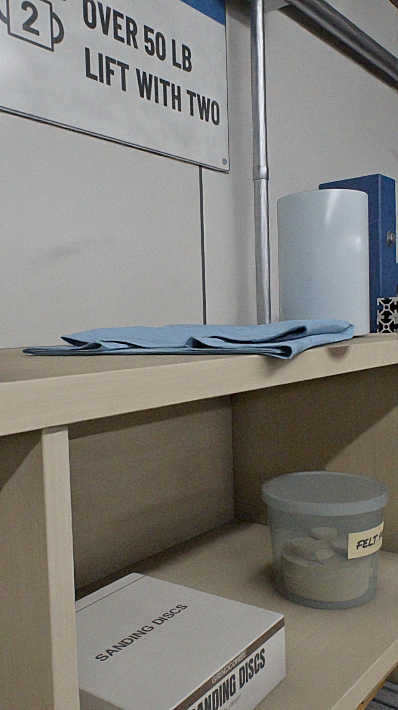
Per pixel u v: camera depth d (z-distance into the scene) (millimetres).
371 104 1123
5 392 209
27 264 559
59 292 587
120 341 402
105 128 624
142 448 657
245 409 766
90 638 407
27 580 237
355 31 988
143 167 672
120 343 392
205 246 758
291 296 543
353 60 1064
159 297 695
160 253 695
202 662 374
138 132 660
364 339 498
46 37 567
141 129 664
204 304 759
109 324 637
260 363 328
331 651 467
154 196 686
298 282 536
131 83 651
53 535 230
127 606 451
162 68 687
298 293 537
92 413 238
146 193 676
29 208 560
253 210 837
